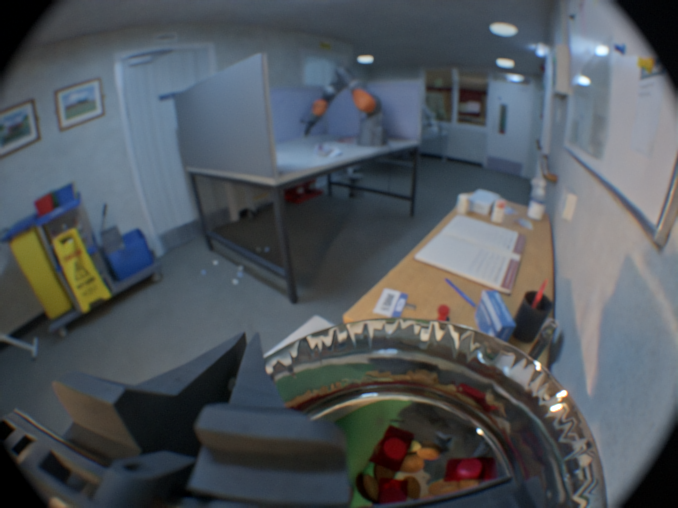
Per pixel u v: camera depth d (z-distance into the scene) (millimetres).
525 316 454
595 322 293
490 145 5044
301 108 2809
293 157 1839
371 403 191
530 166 4628
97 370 1192
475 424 159
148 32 1491
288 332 1558
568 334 408
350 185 3340
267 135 1199
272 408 60
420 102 2309
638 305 175
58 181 1408
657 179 149
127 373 1218
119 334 1488
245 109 1217
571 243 599
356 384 172
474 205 1087
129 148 1860
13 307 1200
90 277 1445
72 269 1315
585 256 442
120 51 1389
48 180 1324
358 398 192
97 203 1784
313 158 1751
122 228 2058
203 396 78
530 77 3713
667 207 126
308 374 157
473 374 149
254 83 1094
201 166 1815
